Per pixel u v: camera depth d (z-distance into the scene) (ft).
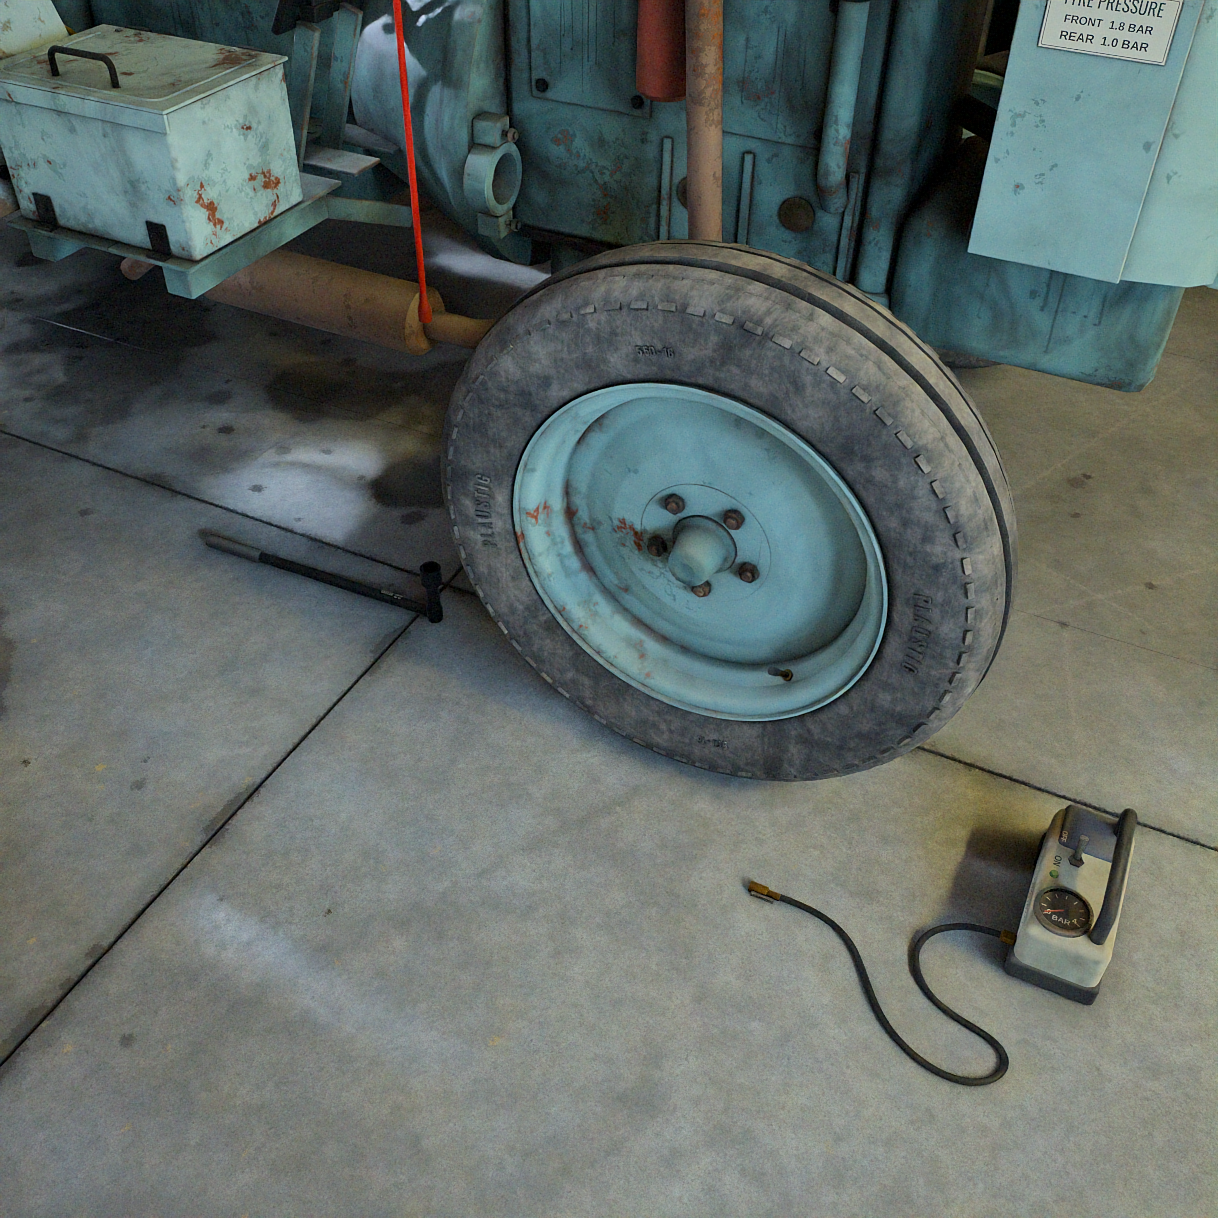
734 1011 4.662
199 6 6.403
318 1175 4.164
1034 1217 4.087
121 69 5.045
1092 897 4.707
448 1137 4.273
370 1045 4.534
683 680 5.323
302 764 5.581
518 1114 4.340
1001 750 5.707
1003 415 7.952
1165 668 6.147
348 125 6.377
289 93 5.683
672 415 4.665
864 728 4.852
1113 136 4.377
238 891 5.046
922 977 4.756
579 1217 4.071
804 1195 4.136
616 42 5.419
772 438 4.527
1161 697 5.989
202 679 5.990
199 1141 4.246
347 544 6.820
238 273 6.583
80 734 5.700
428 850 5.222
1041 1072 4.486
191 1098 4.365
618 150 5.755
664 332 4.161
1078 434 7.792
